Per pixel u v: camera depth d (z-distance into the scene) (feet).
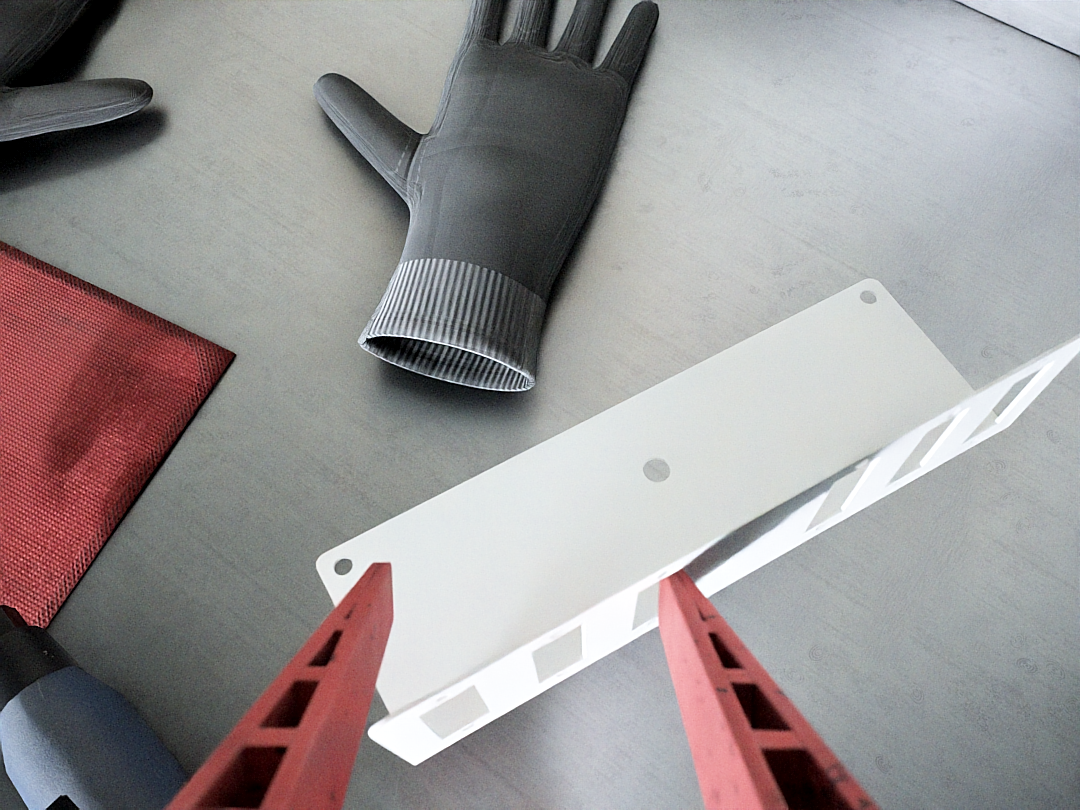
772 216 1.140
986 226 1.127
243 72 1.249
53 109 1.157
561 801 0.887
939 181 1.154
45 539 0.995
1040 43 1.235
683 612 0.468
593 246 1.129
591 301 1.100
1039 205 1.137
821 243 1.123
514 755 0.904
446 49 1.257
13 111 1.149
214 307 1.108
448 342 0.948
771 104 1.208
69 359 1.080
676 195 1.156
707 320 1.086
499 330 0.965
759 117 1.200
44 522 1.003
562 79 1.136
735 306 1.092
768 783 0.322
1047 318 1.076
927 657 0.931
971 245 1.117
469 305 0.966
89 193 1.177
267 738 0.350
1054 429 1.023
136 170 1.190
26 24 1.201
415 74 1.242
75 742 0.809
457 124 1.107
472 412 1.047
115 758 0.810
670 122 1.200
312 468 1.025
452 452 1.029
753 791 0.319
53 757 0.801
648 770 0.895
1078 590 0.954
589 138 1.093
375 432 1.040
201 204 1.167
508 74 1.143
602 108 1.118
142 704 0.931
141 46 1.271
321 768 0.356
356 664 0.427
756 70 1.230
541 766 0.899
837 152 1.175
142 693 0.935
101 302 1.108
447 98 1.150
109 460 1.029
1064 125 1.182
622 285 1.107
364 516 1.002
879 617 0.947
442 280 0.979
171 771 0.836
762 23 1.262
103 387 1.065
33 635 0.881
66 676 0.859
